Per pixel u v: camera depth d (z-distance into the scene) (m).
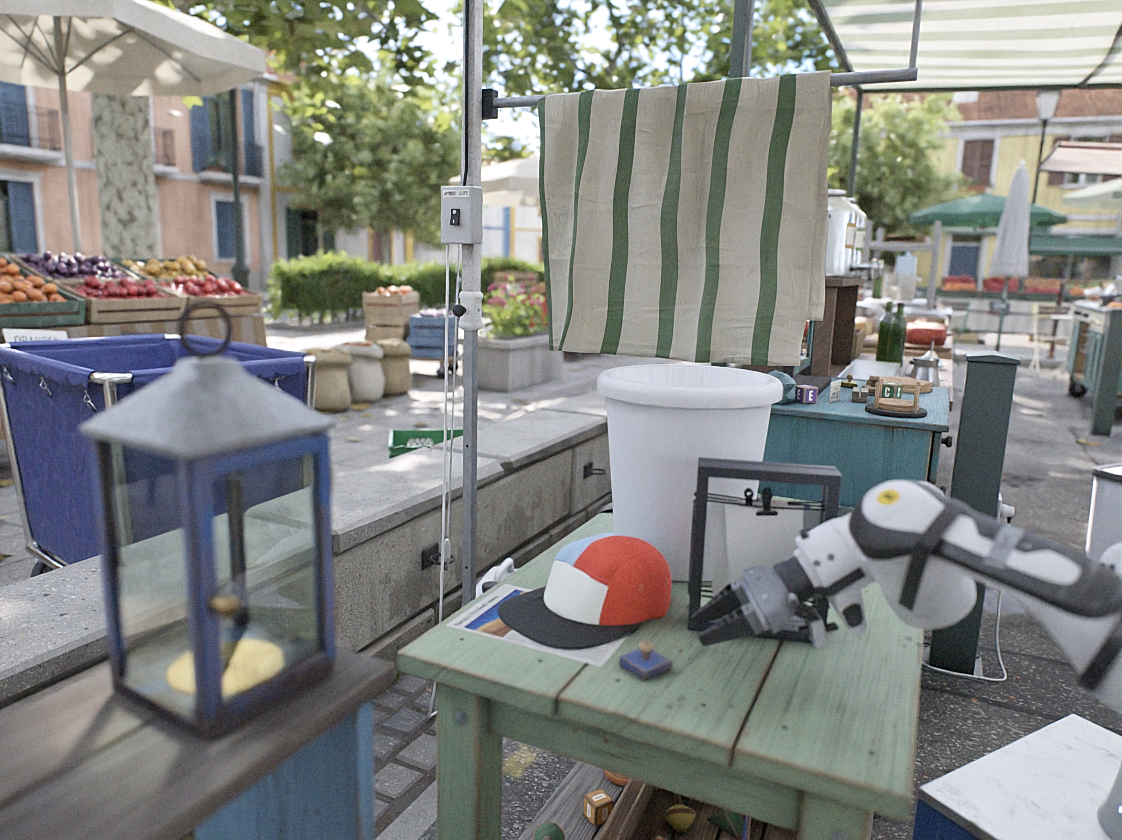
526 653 1.034
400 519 2.172
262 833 0.813
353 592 2.033
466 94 1.671
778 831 1.360
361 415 5.815
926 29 3.831
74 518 2.414
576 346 1.659
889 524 0.807
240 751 0.620
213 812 0.576
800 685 0.974
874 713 0.917
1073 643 0.692
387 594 2.166
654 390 1.200
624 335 1.647
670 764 0.943
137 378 2.081
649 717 0.896
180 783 0.581
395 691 2.167
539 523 2.984
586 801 1.389
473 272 1.746
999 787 1.066
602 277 1.641
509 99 1.678
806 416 1.790
